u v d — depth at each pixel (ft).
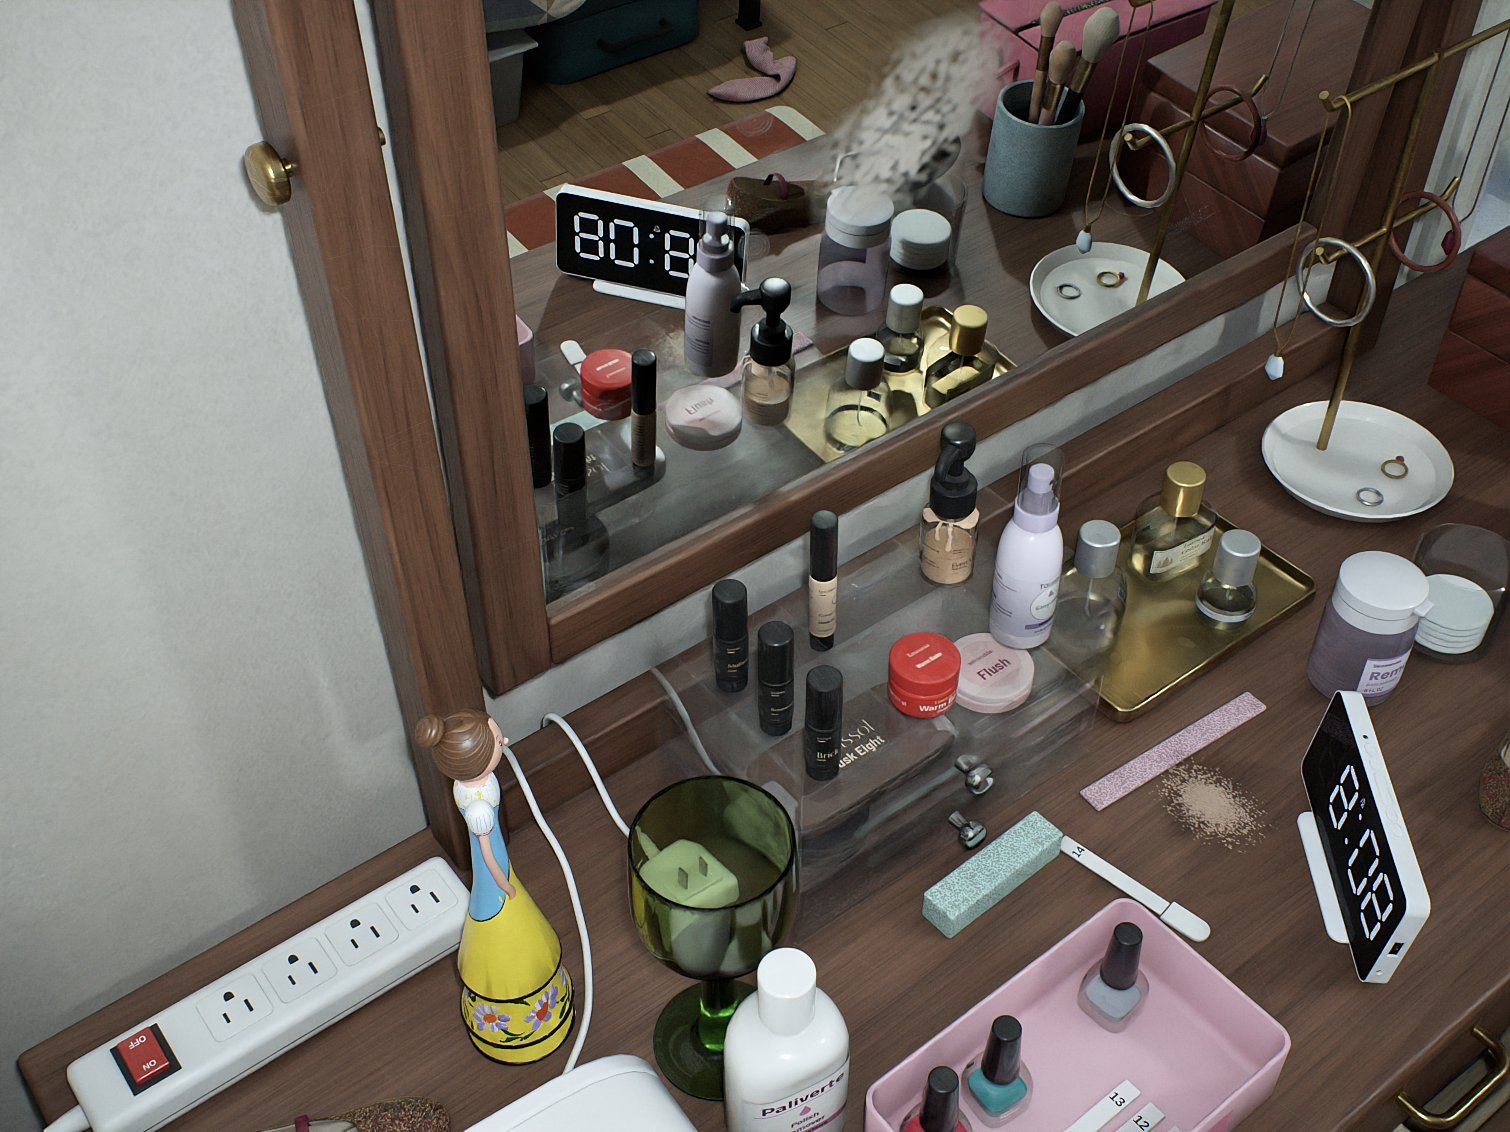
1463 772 3.435
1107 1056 2.950
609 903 3.211
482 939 2.768
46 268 2.384
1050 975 2.990
